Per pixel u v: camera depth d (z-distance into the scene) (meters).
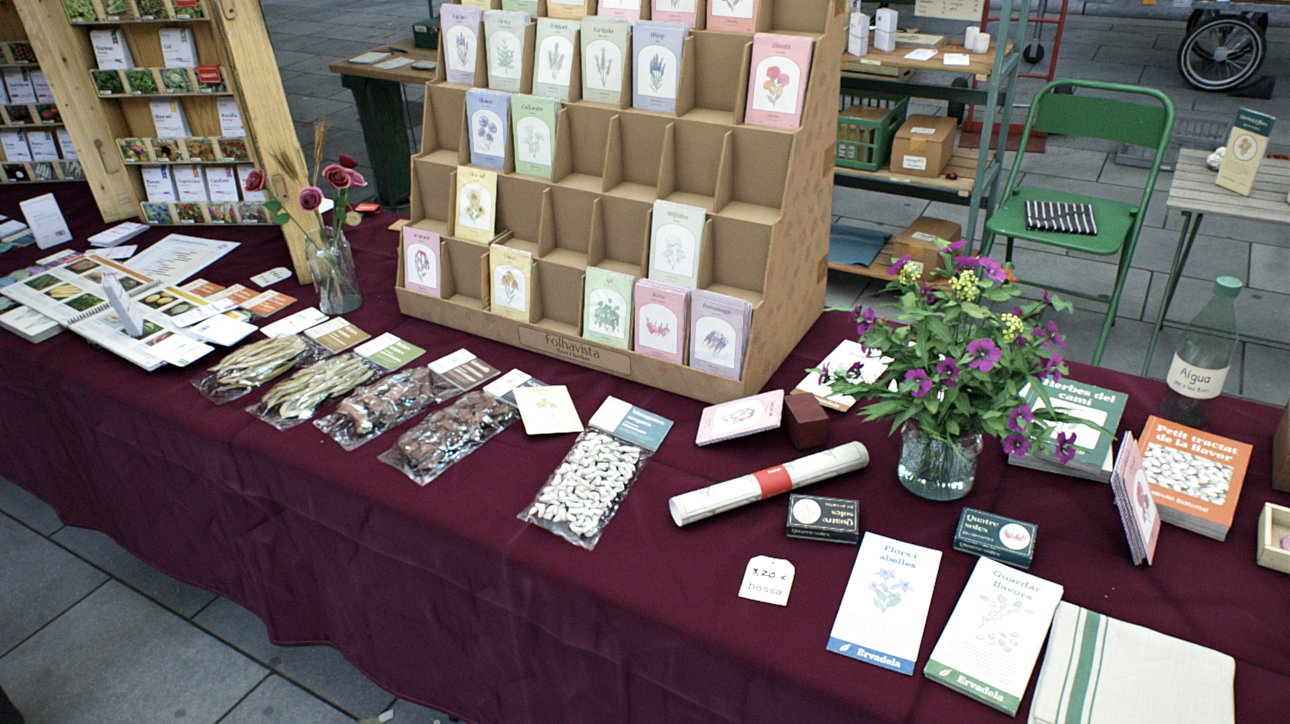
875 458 1.358
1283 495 1.247
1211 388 1.337
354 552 1.458
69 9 1.967
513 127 1.617
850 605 1.122
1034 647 1.047
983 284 1.078
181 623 2.124
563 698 1.329
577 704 1.303
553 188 1.588
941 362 1.113
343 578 1.523
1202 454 1.287
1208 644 1.048
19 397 1.876
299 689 1.949
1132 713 0.971
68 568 2.297
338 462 1.418
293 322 1.798
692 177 1.517
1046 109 2.779
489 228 1.675
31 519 2.463
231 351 1.721
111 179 2.244
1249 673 1.013
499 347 1.682
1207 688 0.989
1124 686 1.000
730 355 1.449
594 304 1.560
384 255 2.041
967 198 3.124
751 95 1.433
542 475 1.366
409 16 7.663
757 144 1.423
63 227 2.180
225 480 1.541
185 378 1.649
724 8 1.457
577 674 1.271
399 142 4.053
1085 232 2.561
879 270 3.115
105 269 1.998
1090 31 6.117
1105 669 1.019
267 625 1.699
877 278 3.359
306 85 6.009
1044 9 5.369
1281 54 5.448
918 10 2.895
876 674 1.037
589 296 1.561
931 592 1.133
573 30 1.575
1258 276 3.223
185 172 2.209
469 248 1.686
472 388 1.572
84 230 2.253
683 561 1.202
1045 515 1.238
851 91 3.119
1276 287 3.153
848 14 2.796
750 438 1.415
